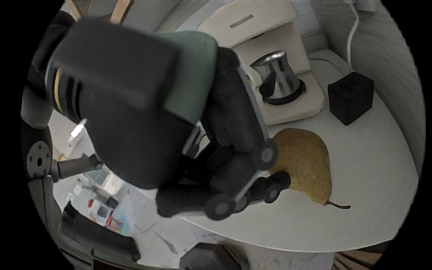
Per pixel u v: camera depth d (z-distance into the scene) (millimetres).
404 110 66
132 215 1799
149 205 1755
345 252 210
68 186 1650
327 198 104
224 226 169
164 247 1042
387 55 72
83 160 418
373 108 130
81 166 393
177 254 920
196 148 321
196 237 1006
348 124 152
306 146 114
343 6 119
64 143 2398
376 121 117
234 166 61
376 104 127
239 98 56
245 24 155
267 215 149
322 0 186
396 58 53
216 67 54
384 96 120
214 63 50
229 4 137
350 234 67
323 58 303
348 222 78
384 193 62
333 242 74
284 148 128
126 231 1533
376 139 106
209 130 102
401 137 69
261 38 259
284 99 247
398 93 74
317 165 106
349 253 173
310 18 302
